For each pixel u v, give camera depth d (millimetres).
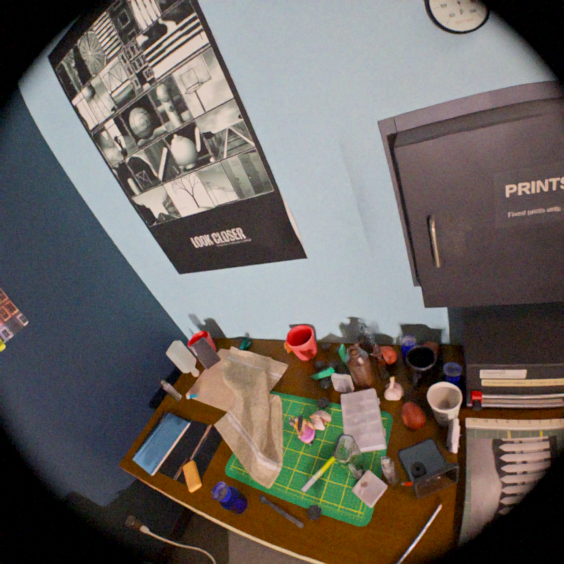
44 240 978
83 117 854
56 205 1023
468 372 623
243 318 1218
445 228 544
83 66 734
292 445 806
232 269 1048
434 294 645
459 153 456
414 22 455
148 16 594
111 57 691
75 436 980
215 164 795
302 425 731
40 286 953
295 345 1095
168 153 827
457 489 561
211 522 1320
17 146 894
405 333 933
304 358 1050
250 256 969
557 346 545
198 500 755
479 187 475
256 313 1162
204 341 1169
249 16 540
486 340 637
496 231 508
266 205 819
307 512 620
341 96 583
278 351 1154
